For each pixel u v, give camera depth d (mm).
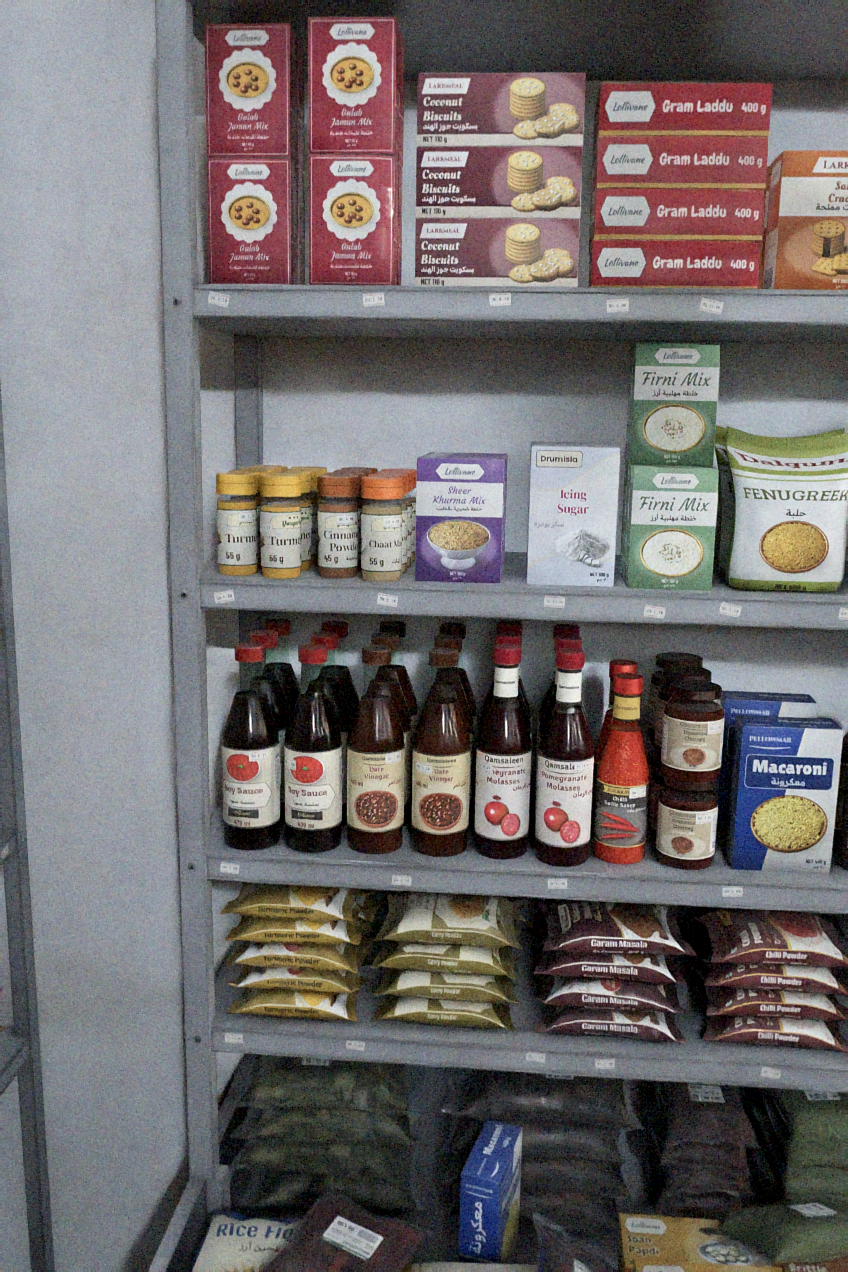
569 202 1152
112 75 1447
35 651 1613
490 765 1281
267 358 1501
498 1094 1407
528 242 1163
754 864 1280
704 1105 1416
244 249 1192
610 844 1291
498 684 1279
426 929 1325
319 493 1247
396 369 1489
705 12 1139
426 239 1172
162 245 1171
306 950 1346
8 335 1526
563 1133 1412
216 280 1202
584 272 1443
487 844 1301
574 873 1271
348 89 1137
